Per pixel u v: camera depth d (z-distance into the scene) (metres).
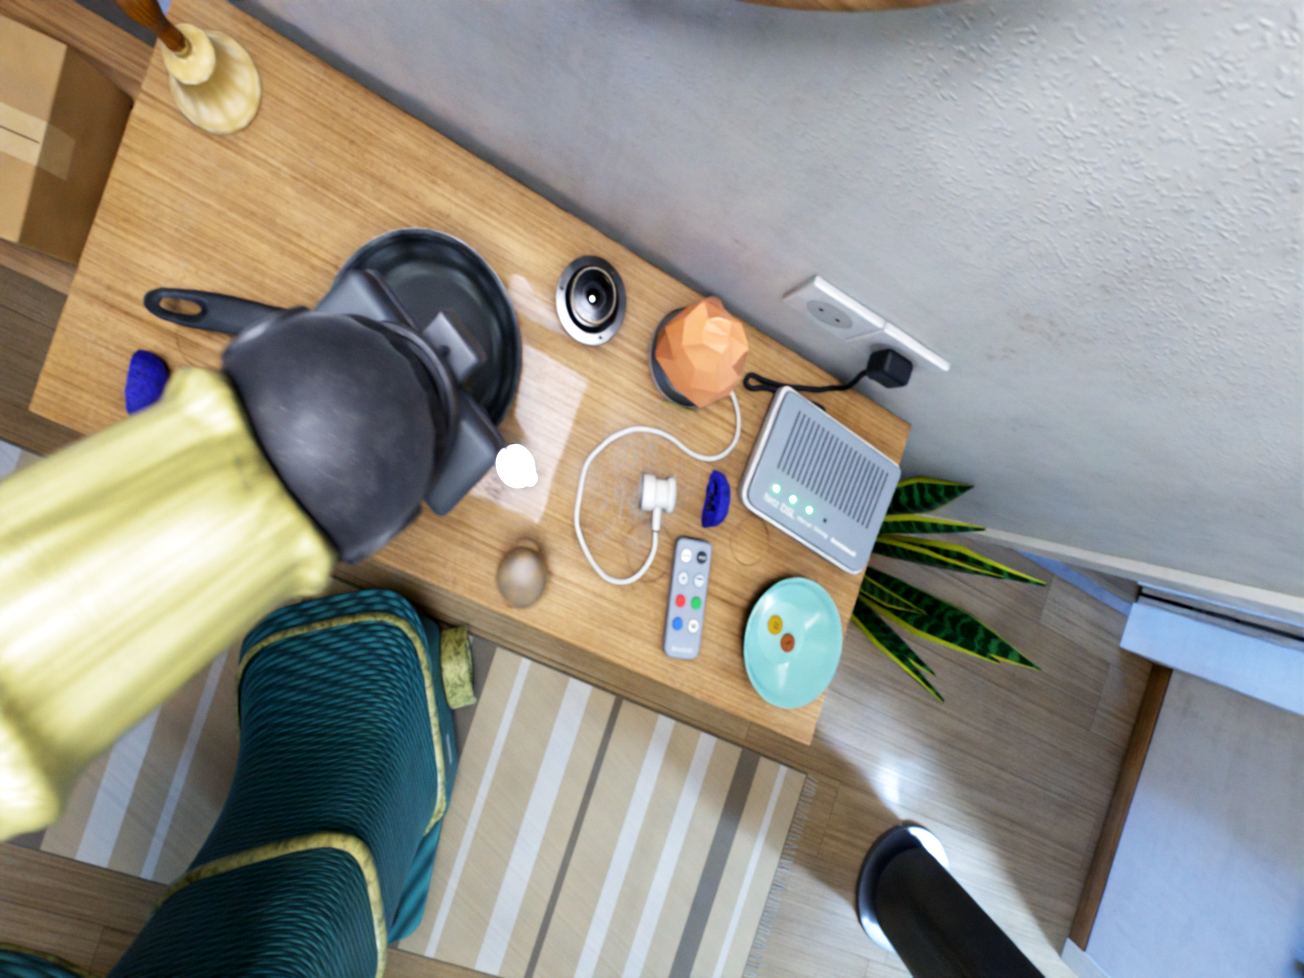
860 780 1.764
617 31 0.394
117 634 0.151
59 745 0.144
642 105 0.459
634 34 0.389
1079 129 0.298
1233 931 1.618
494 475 0.702
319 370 0.199
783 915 1.730
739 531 0.778
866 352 0.675
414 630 1.187
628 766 1.589
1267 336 0.367
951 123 0.333
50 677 0.140
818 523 0.764
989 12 0.265
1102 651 1.949
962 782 1.850
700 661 0.776
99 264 0.600
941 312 0.533
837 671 1.724
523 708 1.514
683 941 1.656
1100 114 0.285
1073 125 0.297
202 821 1.359
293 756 1.005
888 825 1.796
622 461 0.736
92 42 0.869
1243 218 0.300
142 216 0.606
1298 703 1.508
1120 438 0.594
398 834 0.995
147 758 1.326
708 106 0.421
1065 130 0.302
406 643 1.172
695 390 0.651
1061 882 1.966
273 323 0.208
